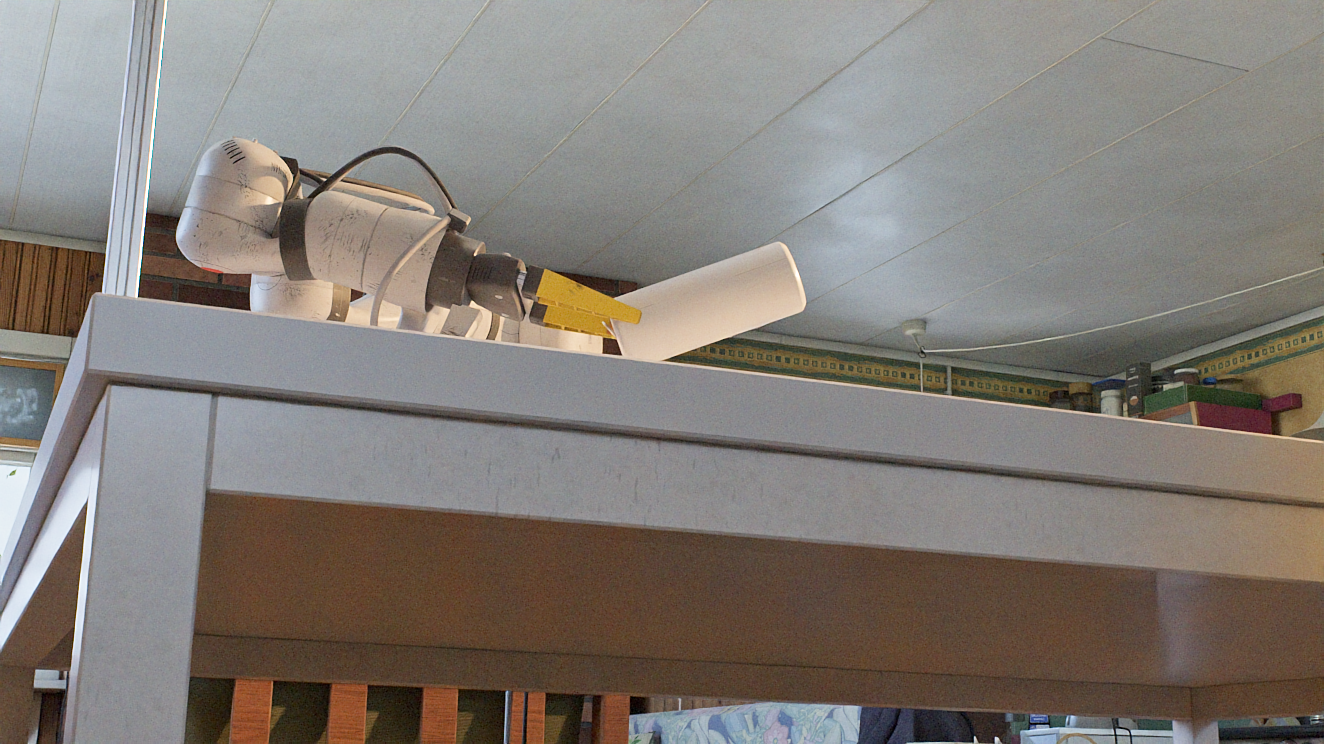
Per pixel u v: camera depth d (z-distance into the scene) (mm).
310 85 3962
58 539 878
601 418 748
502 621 1593
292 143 4319
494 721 2418
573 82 3915
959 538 815
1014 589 1278
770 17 3568
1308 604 1331
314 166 4475
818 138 4214
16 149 4399
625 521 752
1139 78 3828
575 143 4278
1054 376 6403
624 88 3941
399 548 1133
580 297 1288
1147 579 888
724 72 3843
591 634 1701
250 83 3958
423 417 728
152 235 4847
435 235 1310
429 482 723
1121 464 848
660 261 5205
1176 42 3643
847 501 797
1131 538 853
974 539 818
